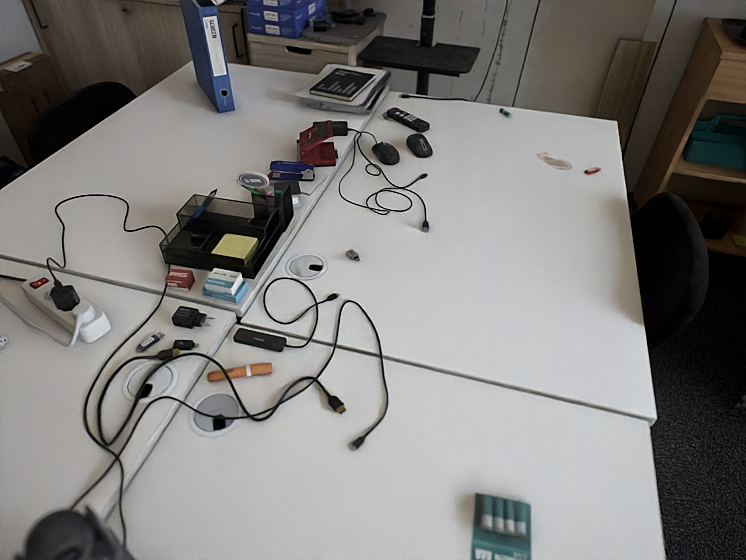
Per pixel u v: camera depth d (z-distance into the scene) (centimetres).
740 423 174.4
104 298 108.1
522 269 118.4
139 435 85.1
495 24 231.4
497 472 83.1
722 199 252.7
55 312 99.7
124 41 243.1
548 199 139.5
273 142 156.3
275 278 114.9
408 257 120.9
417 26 241.8
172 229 115.2
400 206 136.0
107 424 86.5
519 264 119.7
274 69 198.2
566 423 89.9
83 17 241.4
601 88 233.9
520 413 91.2
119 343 99.3
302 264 118.3
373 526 76.7
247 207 131.4
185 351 98.1
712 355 195.8
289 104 175.8
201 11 148.8
